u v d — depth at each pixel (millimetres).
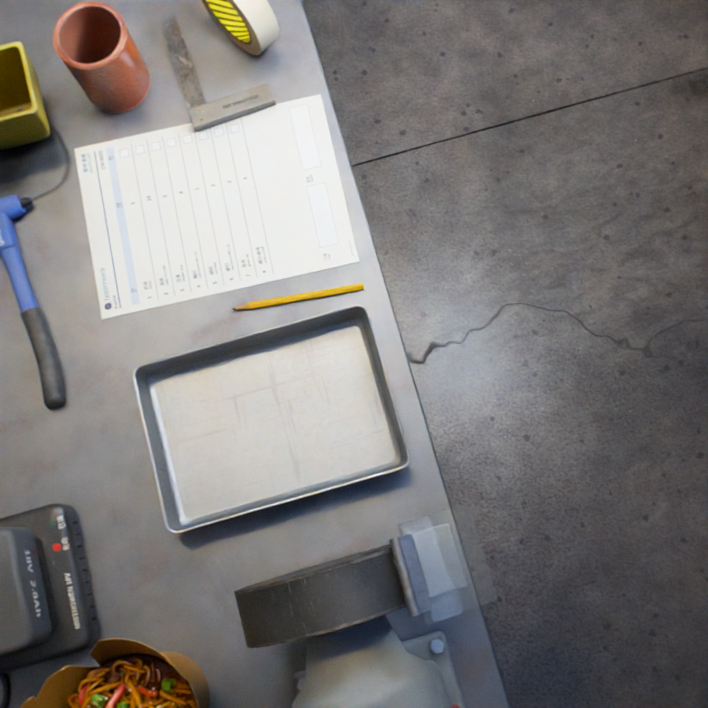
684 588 1659
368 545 867
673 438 1720
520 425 1735
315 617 630
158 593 864
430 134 1875
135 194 954
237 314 922
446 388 1756
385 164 1863
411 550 650
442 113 1884
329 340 909
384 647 675
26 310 907
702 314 1771
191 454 888
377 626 684
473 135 1871
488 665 839
